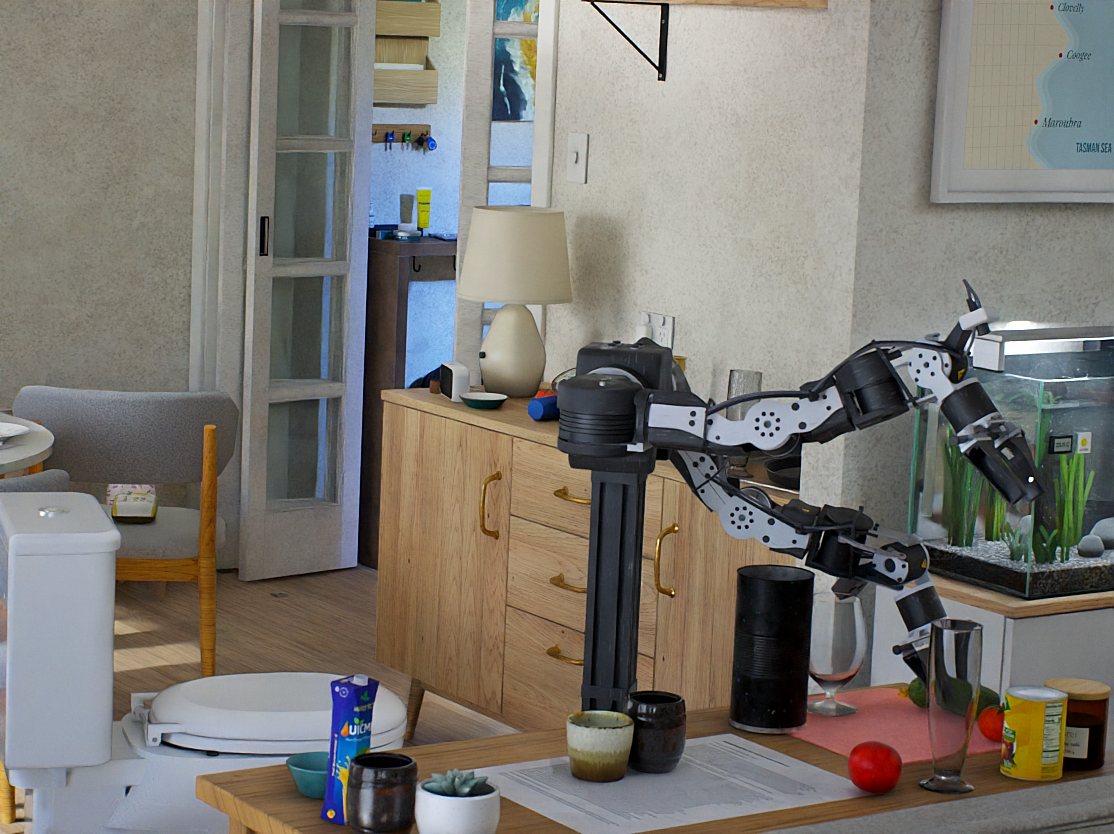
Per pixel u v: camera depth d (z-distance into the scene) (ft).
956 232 15.681
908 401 10.892
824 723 11.765
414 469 20.122
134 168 25.719
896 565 11.985
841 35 15.292
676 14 19.789
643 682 17.880
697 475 12.105
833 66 15.360
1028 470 10.824
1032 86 15.727
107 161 25.555
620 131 20.423
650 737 10.833
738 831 10.185
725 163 19.399
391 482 20.402
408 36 27.140
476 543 19.471
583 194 20.855
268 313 25.614
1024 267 16.019
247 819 10.261
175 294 26.149
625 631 11.758
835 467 15.507
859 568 12.144
